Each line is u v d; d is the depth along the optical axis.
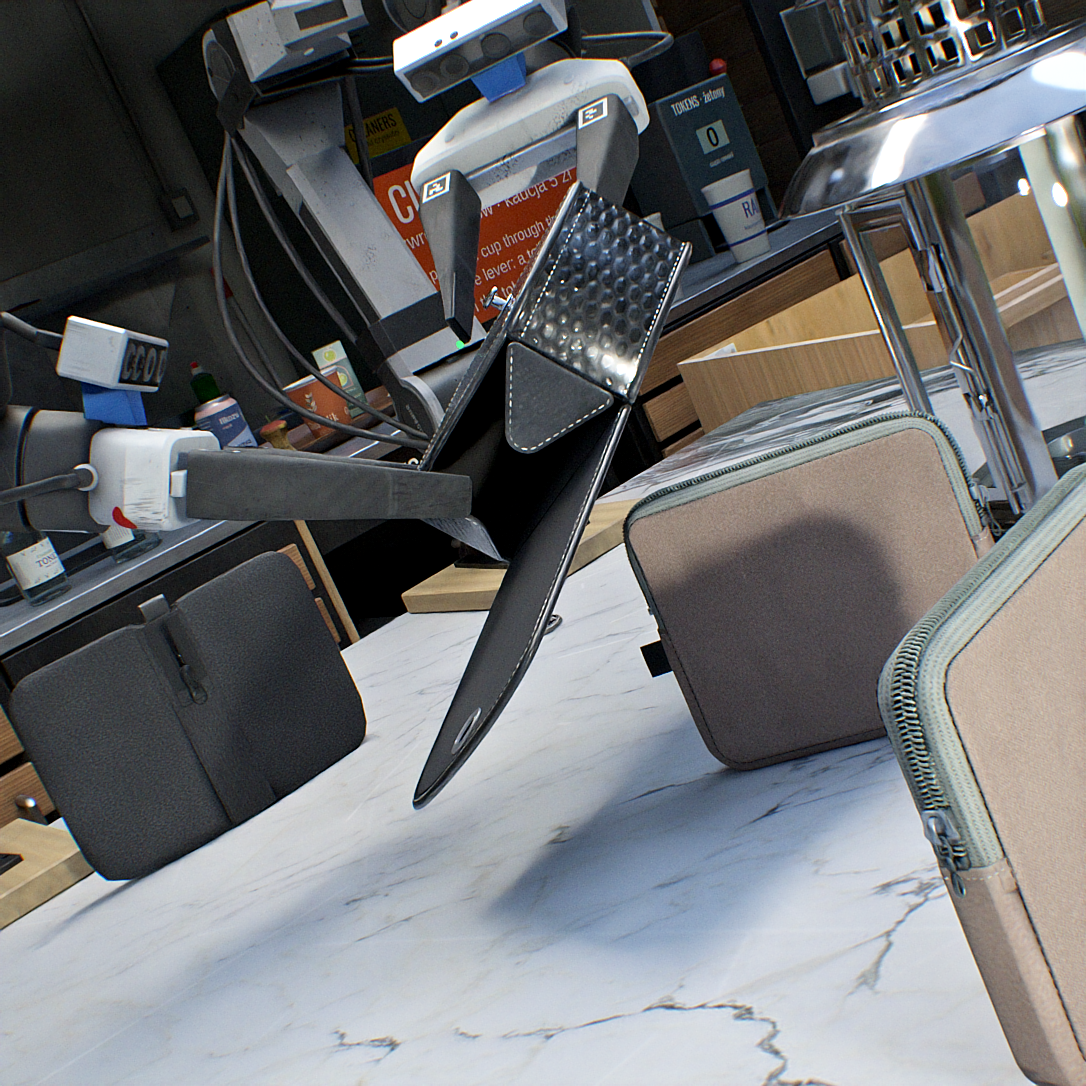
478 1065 0.528
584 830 0.679
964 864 0.369
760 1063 0.462
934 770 0.366
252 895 0.773
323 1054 0.582
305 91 1.167
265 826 0.868
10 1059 0.703
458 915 0.650
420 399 1.125
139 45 4.482
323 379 1.160
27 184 4.280
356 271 1.155
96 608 1.829
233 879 0.807
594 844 0.661
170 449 0.642
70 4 4.370
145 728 0.864
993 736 0.373
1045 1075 0.385
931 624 0.374
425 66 0.810
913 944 0.489
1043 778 0.383
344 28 1.017
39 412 0.691
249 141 1.163
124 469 0.640
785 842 0.590
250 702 0.894
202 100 4.387
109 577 1.835
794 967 0.505
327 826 0.825
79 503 0.679
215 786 0.882
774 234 2.850
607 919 0.591
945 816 0.365
